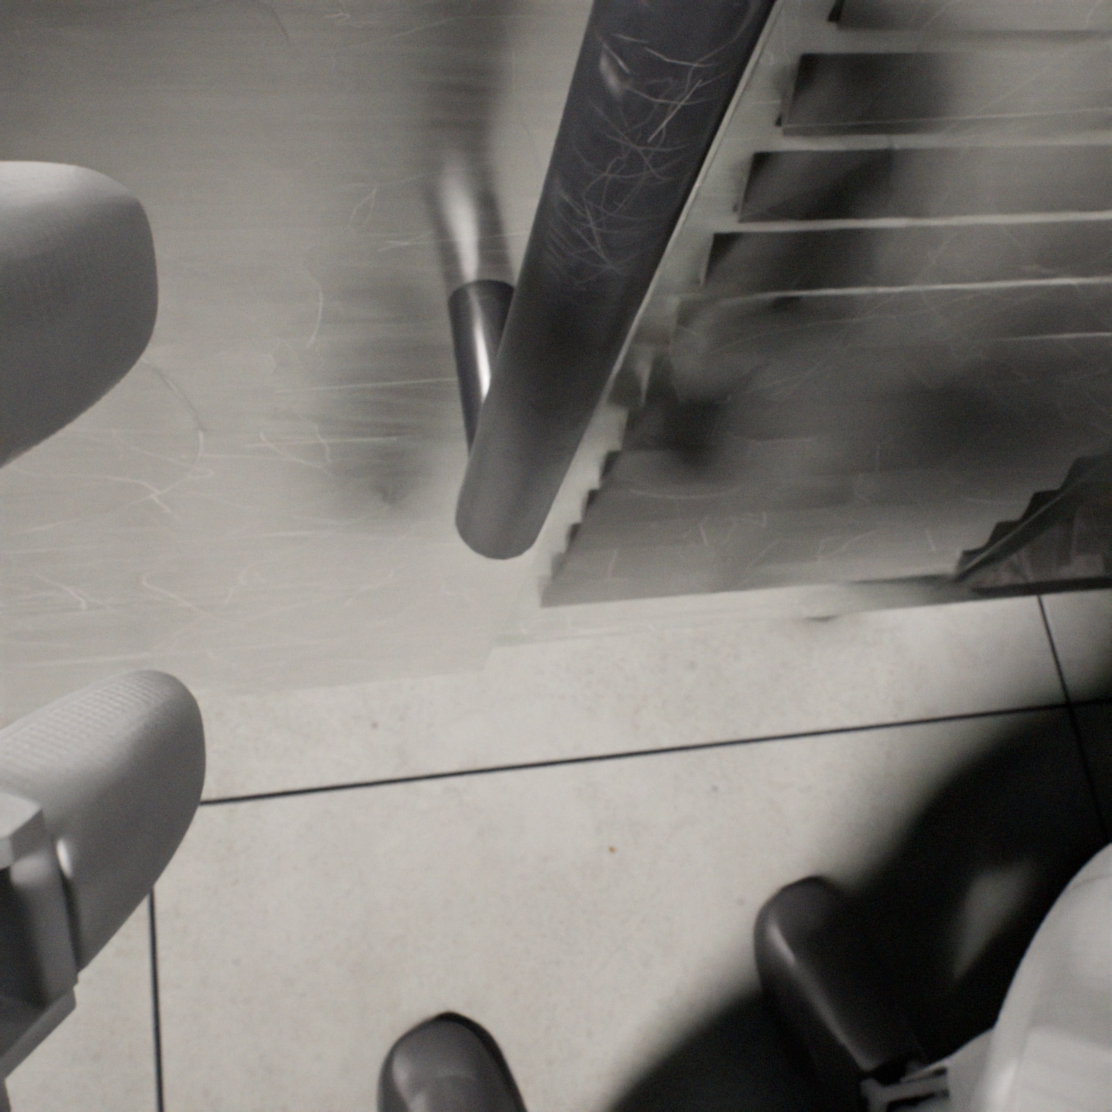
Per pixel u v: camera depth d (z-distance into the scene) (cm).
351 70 24.8
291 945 76.9
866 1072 74.2
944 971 82.6
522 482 28.4
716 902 81.8
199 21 23.1
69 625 50.9
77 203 11.8
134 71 24.0
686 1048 78.5
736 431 47.1
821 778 85.7
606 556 58.6
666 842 82.6
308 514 44.2
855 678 88.4
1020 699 89.9
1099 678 91.4
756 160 32.9
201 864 77.7
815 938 79.4
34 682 57.0
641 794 83.4
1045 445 52.9
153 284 13.1
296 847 78.9
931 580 70.4
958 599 74.8
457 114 26.4
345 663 61.1
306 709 81.8
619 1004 78.7
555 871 80.8
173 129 25.6
